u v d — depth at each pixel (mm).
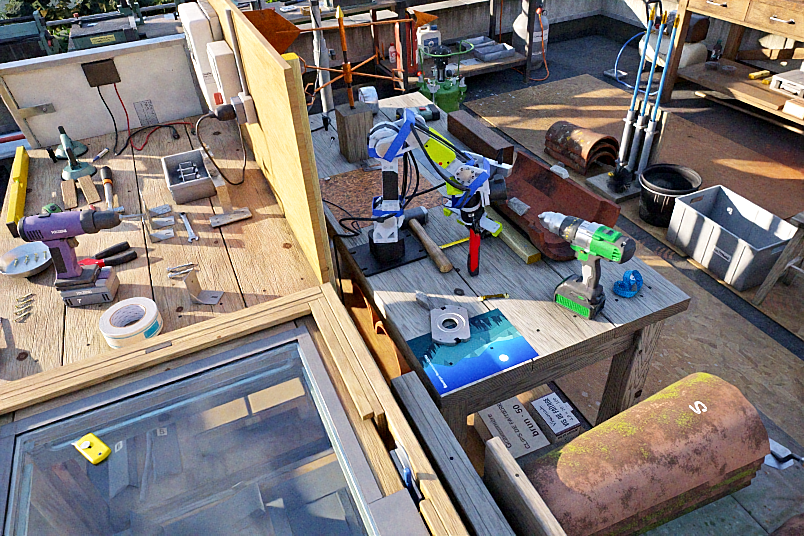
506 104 4340
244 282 1466
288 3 3924
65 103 2137
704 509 1052
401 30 3989
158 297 1437
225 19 1642
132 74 2161
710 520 1035
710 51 4519
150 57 2143
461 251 1504
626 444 987
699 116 4013
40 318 1398
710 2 3589
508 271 1428
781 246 2594
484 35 5104
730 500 1063
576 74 4780
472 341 1243
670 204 2855
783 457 1113
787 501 1056
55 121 2170
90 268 1421
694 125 3885
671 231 2834
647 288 1349
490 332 1262
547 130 3947
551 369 1351
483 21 5033
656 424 1012
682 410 1028
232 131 2215
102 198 1853
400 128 1321
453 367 1187
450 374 1173
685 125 3892
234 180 1901
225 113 1594
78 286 1396
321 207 1344
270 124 1433
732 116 3985
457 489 973
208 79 1863
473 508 945
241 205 1771
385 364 2040
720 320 2414
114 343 1284
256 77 1419
